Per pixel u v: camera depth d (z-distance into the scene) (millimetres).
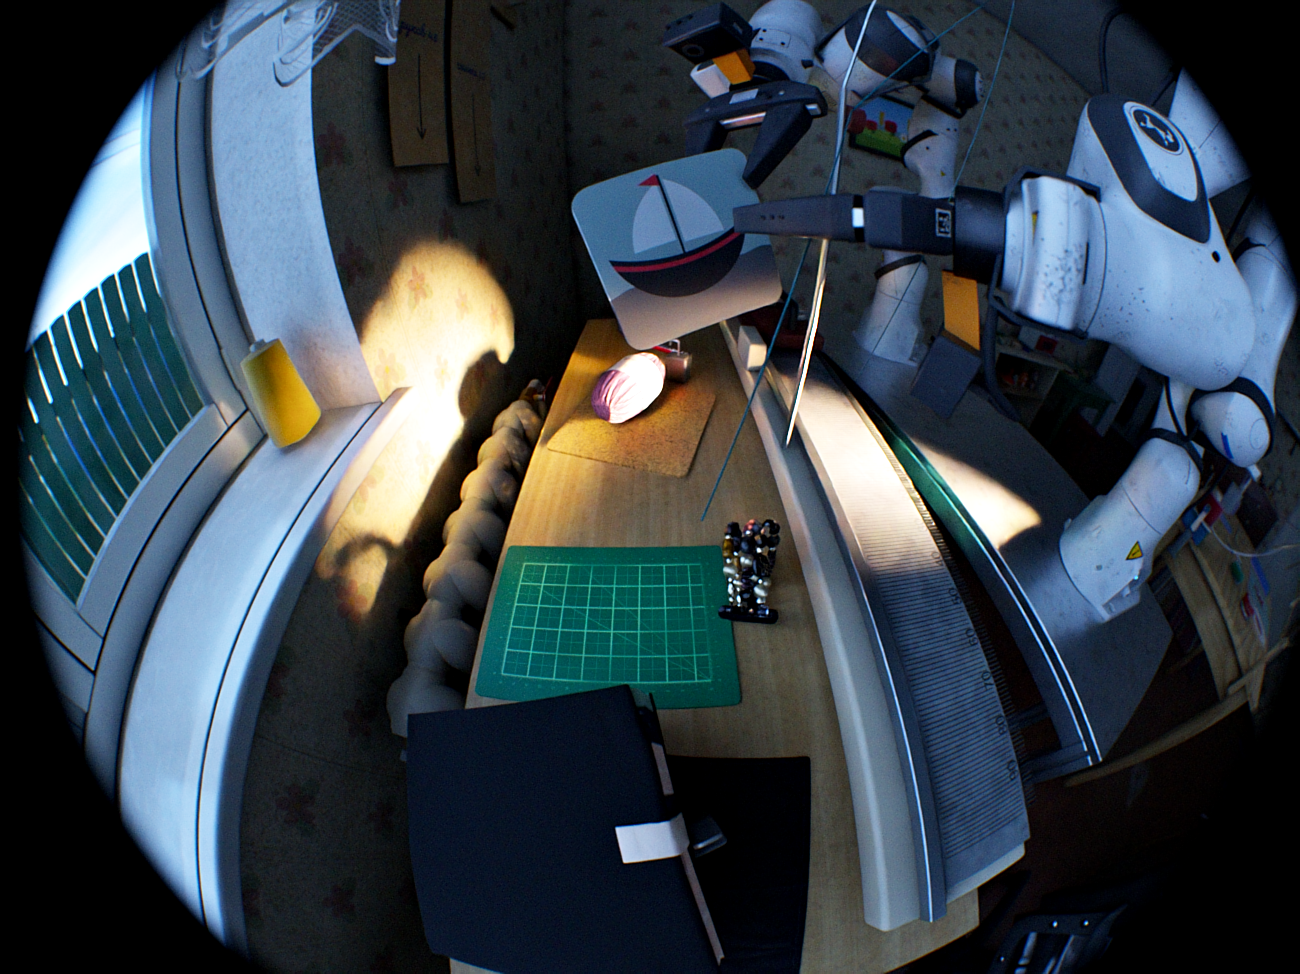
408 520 470
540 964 71
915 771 174
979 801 145
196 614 146
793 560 397
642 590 368
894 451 563
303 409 332
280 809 111
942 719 207
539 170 894
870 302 1617
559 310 1319
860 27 153
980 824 129
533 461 513
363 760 262
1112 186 55
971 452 501
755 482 488
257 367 255
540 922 98
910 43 144
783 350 667
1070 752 172
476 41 316
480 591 438
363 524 368
